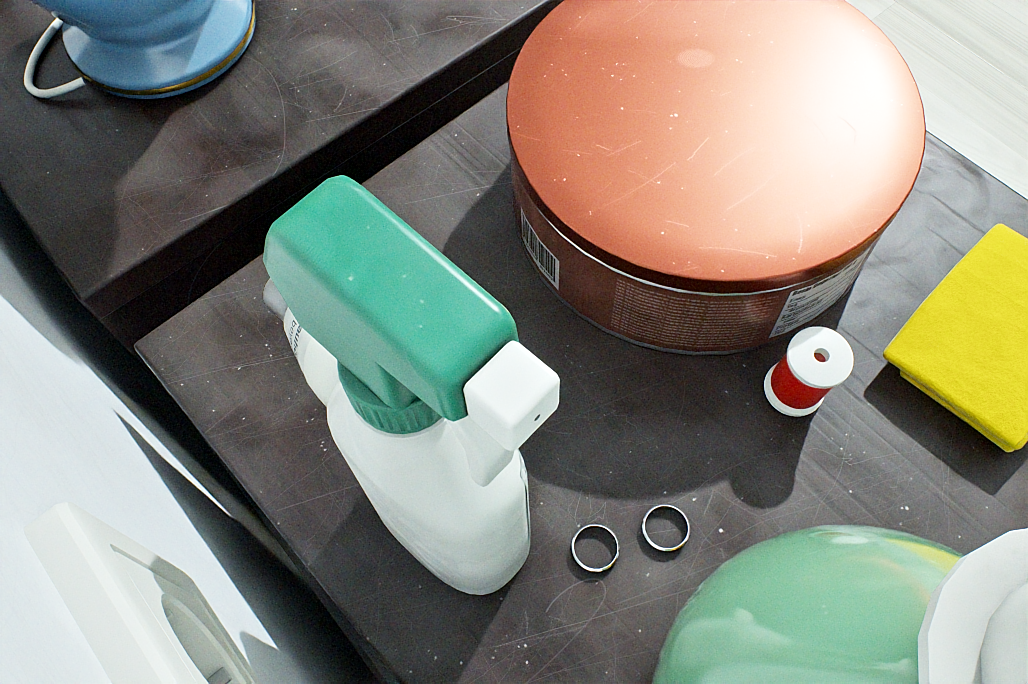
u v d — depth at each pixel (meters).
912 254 0.459
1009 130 1.143
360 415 0.265
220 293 0.460
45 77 0.531
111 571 0.196
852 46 0.427
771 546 0.273
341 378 0.254
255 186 0.491
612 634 0.378
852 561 0.239
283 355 0.443
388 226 0.204
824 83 0.417
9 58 0.539
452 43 0.534
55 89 0.516
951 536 0.393
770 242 0.378
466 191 0.485
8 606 0.163
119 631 0.189
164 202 0.487
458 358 0.192
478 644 0.378
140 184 0.493
